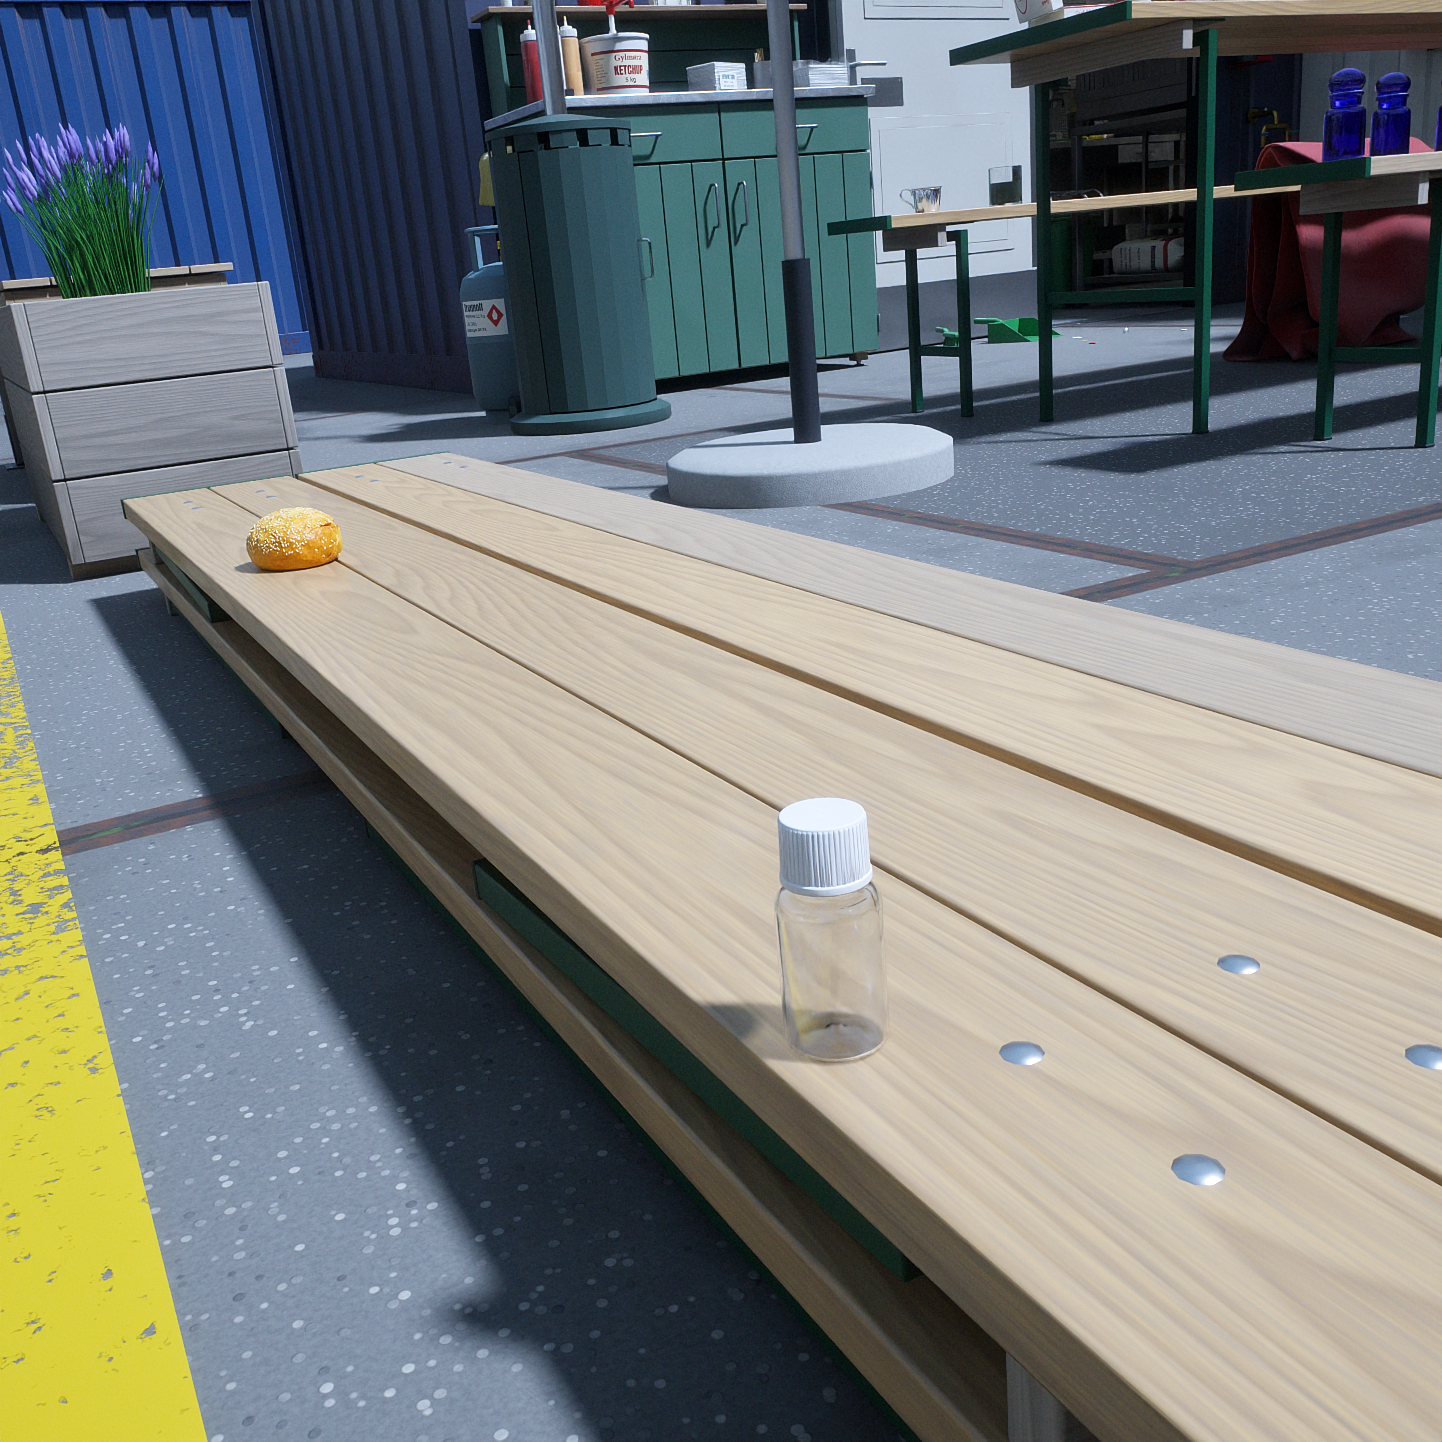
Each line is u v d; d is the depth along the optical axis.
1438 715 0.741
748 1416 0.534
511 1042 0.810
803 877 0.459
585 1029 0.672
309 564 1.431
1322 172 2.219
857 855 0.459
